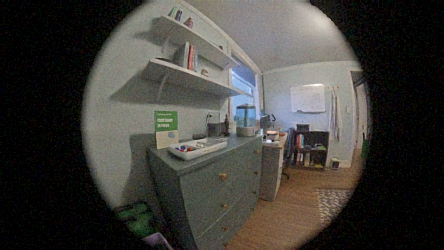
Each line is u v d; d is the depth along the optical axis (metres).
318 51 1.292
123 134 0.441
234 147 0.520
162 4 0.490
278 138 1.410
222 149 0.487
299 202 0.909
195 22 0.797
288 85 2.084
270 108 2.366
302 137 1.746
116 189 0.359
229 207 0.504
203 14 0.865
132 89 0.475
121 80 0.415
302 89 1.900
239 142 0.635
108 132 0.371
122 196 0.377
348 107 1.319
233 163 0.531
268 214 0.838
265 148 1.064
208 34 0.955
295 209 0.820
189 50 0.586
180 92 0.748
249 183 0.722
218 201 0.428
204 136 0.715
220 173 0.440
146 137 0.552
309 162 1.774
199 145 0.514
